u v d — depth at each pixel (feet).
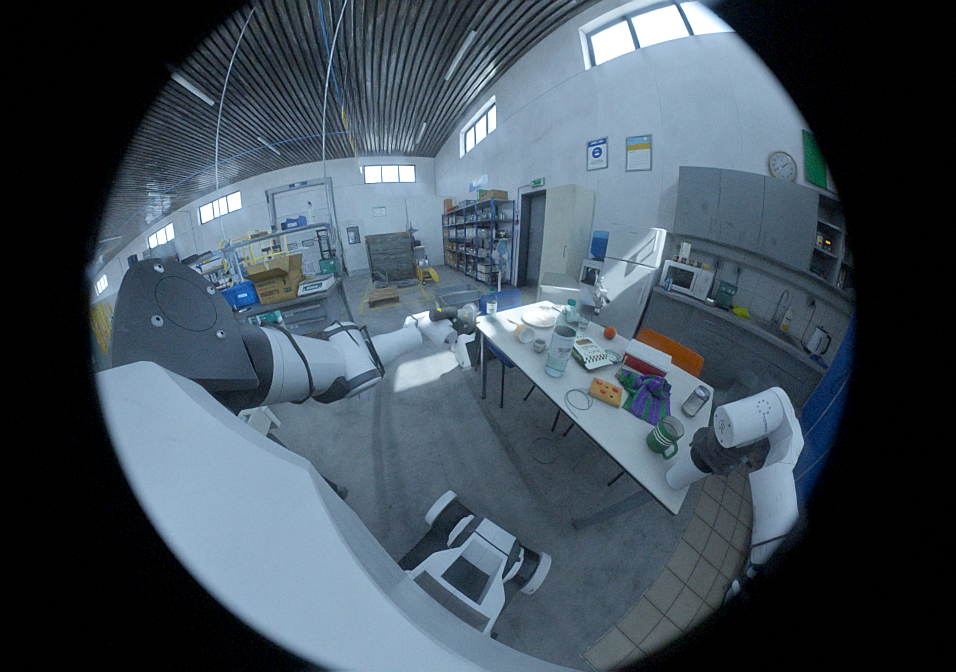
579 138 6.153
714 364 2.740
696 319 3.203
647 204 4.821
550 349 2.093
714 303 2.706
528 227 12.103
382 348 1.147
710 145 1.984
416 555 1.309
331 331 0.885
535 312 3.808
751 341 1.787
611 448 1.231
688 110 1.935
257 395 0.327
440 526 1.696
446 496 2.114
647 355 2.007
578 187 6.126
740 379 0.370
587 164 6.369
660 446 1.014
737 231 2.002
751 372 0.334
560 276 5.968
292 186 16.802
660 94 2.367
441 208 20.377
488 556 0.726
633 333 5.066
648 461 1.012
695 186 2.680
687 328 3.465
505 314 3.881
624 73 2.844
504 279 14.483
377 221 17.799
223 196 11.587
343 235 17.285
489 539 0.885
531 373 2.247
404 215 18.859
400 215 18.662
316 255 22.531
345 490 2.263
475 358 5.700
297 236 20.192
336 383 0.748
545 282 5.212
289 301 3.931
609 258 5.395
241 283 4.170
